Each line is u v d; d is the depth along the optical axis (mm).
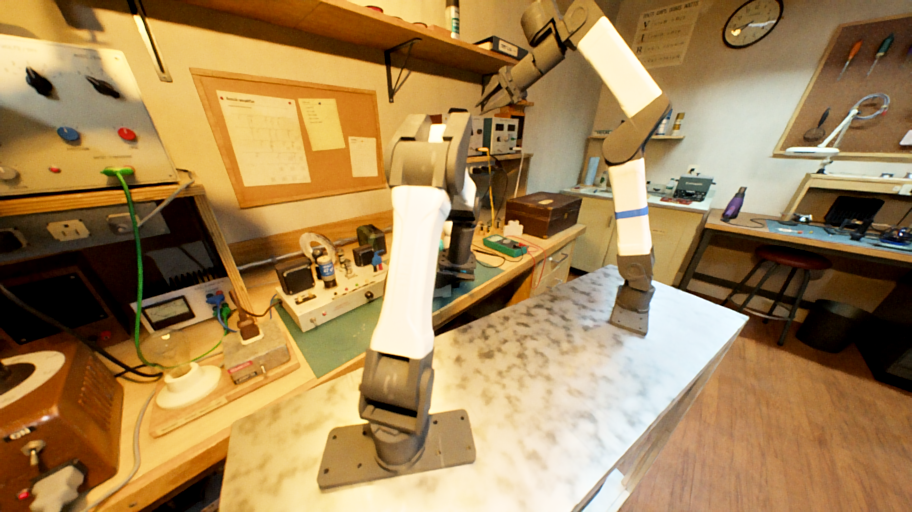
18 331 472
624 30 2222
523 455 336
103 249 667
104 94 387
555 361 478
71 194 398
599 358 484
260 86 771
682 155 2210
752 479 1089
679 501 1025
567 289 704
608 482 961
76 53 363
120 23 580
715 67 1931
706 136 2075
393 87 1064
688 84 2056
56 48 351
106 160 410
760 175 1940
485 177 1668
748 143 1933
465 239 599
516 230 1201
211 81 699
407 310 288
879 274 1708
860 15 1486
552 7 512
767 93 1802
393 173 302
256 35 738
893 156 1536
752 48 1787
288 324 633
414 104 1154
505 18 1362
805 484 1072
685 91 2080
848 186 1581
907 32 1399
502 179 1605
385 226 1215
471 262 667
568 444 348
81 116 381
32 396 312
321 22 742
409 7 1007
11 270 480
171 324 591
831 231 1558
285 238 932
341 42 887
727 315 599
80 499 327
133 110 414
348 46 906
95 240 426
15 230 371
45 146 368
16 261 583
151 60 626
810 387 1490
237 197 813
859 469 1118
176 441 390
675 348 506
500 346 513
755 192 1984
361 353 548
